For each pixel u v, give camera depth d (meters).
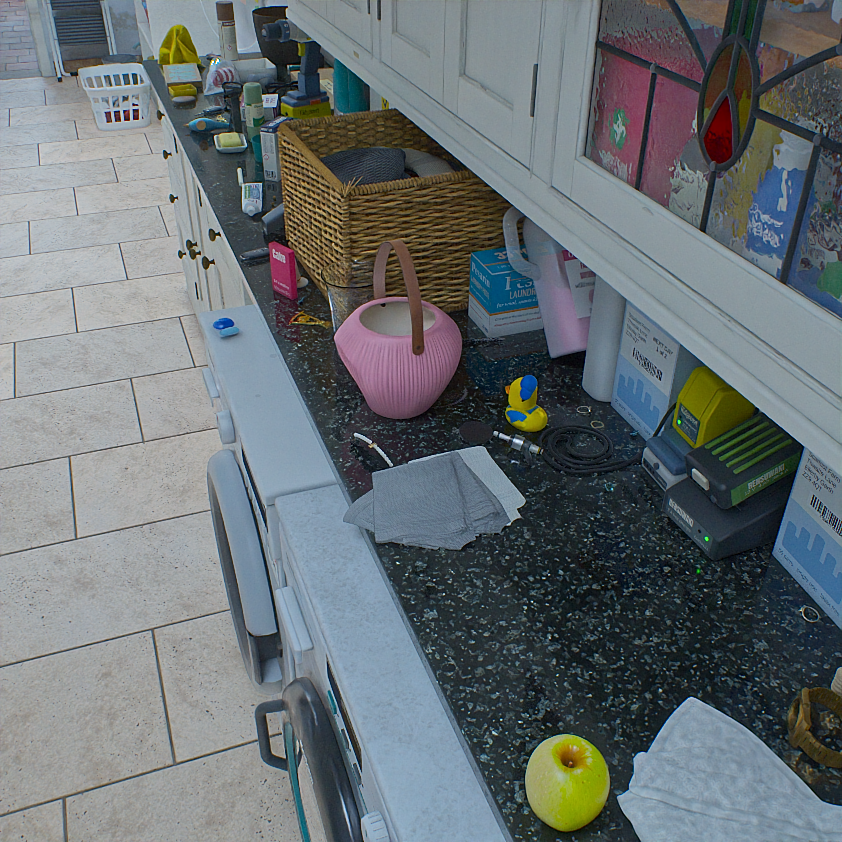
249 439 1.431
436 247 1.578
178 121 2.615
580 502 1.221
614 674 0.983
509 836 0.837
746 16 0.773
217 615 2.262
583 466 1.277
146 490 2.664
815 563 1.062
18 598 2.305
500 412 1.397
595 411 1.401
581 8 0.994
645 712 0.942
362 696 1.023
